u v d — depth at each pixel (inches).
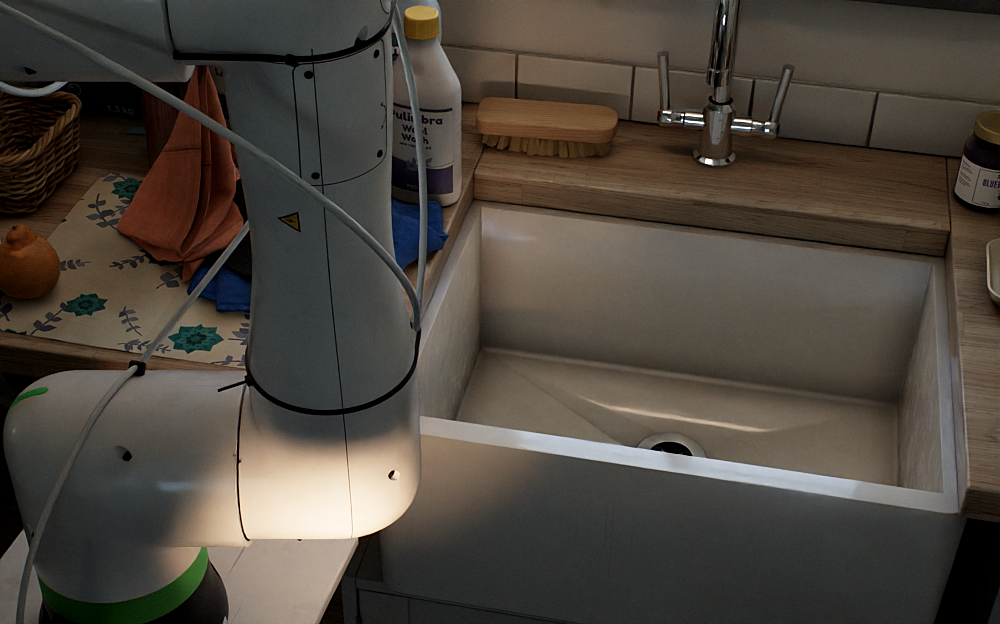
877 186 69.83
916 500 54.99
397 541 61.78
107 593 43.97
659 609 60.96
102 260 63.90
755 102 72.37
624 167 70.94
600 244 70.76
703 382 74.05
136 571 43.76
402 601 66.08
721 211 68.84
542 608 62.45
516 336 75.17
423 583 63.08
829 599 58.51
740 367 73.36
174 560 44.60
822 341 71.40
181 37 32.45
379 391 39.95
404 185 67.41
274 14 32.03
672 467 56.28
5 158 64.21
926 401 63.12
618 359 74.67
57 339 59.45
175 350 59.03
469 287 70.60
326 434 40.18
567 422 71.46
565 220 70.36
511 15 72.70
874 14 68.76
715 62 60.10
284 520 42.50
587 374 74.45
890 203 68.63
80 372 43.64
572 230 70.62
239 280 61.54
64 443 41.59
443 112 64.66
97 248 64.72
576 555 60.02
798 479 55.83
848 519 55.68
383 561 63.24
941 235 67.16
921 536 55.43
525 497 58.58
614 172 70.56
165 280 62.83
